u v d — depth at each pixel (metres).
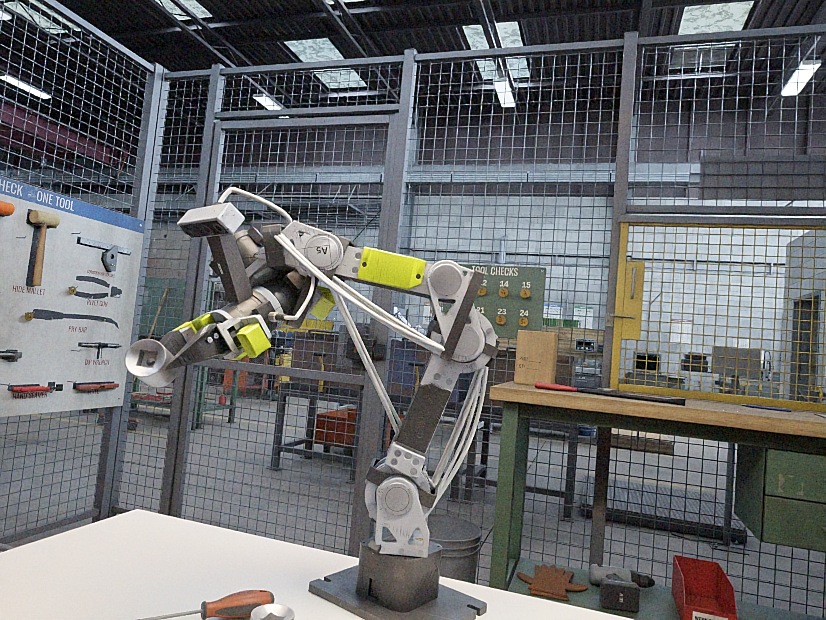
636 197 13.366
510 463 1.825
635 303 2.202
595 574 1.943
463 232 14.553
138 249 2.931
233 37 12.488
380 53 12.572
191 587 0.678
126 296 2.876
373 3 10.690
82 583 0.663
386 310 2.541
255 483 3.996
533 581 1.923
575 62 12.235
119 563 0.726
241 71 2.908
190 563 0.746
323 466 4.707
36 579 0.663
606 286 13.387
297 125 2.779
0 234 2.255
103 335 2.758
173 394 2.842
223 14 11.564
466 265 2.431
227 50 13.015
